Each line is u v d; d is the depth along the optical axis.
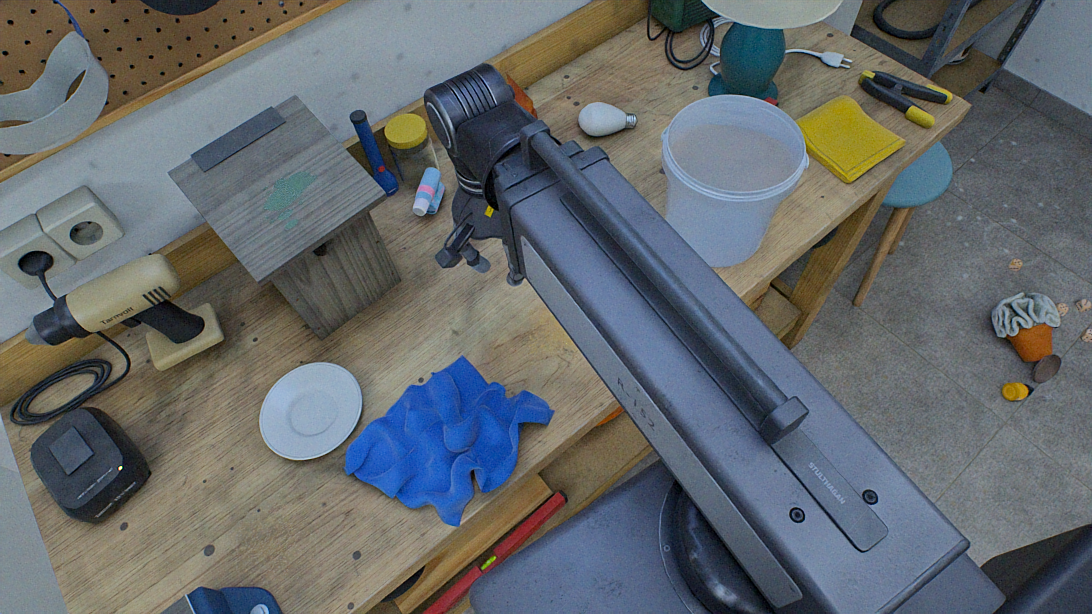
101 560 0.801
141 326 0.986
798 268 2.026
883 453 0.368
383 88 1.038
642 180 1.073
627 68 1.223
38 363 0.919
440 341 0.937
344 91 0.993
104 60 0.725
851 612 0.326
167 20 0.742
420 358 0.924
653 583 0.484
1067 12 2.062
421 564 0.805
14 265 0.790
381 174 1.056
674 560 0.490
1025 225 2.055
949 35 1.639
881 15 1.818
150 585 0.782
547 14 1.162
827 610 0.330
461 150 0.571
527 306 0.958
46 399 0.929
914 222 2.090
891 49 1.790
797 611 0.369
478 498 0.814
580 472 1.512
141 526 0.821
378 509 0.815
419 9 0.982
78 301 0.750
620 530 0.506
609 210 0.437
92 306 0.754
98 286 0.758
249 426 0.886
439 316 0.959
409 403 0.849
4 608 1.290
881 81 1.148
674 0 1.191
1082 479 1.628
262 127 0.806
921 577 0.332
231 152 0.789
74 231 0.831
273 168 0.790
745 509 0.361
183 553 0.800
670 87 1.187
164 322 0.838
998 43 2.297
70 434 0.836
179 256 0.960
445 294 0.979
